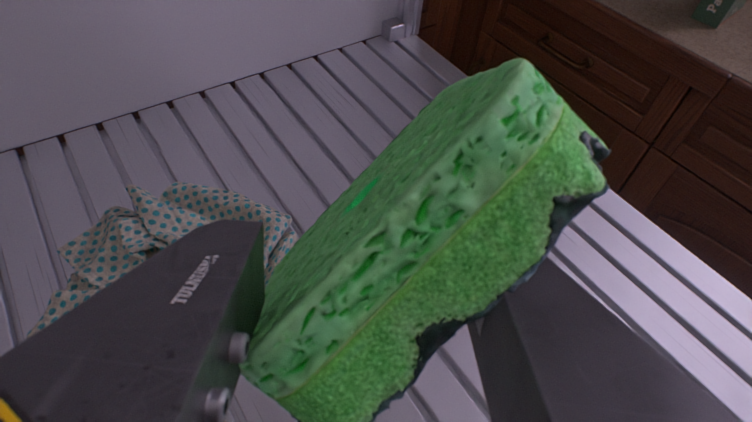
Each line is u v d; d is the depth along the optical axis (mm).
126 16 570
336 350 101
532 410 82
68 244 515
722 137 784
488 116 94
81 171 584
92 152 604
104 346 80
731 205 815
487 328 112
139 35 593
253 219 533
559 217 99
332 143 640
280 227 522
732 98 722
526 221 98
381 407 104
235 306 98
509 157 96
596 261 542
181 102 675
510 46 1061
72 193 561
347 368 103
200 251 107
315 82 722
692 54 747
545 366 84
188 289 95
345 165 615
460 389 442
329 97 701
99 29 563
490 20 1077
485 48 1125
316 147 633
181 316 88
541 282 108
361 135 653
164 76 647
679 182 873
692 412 79
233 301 96
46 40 541
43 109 589
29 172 594
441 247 99
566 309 100
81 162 593
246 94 694
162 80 649
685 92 801
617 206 597
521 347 89
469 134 94
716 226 851
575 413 76
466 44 1188
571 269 544
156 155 624
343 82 728
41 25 528
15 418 67
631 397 80
